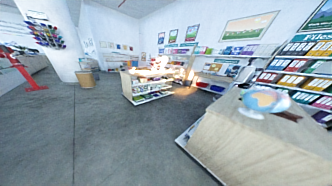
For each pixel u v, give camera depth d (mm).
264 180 508
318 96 1604
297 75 1771
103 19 4272
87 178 755
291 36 1800
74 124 1304
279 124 521
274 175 467
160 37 4388
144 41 5455
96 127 1283
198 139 794
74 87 2651
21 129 1154
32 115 1410
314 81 1587
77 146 1004
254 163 520
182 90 3191
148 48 5370
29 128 1178
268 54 1927
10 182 697
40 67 4277
